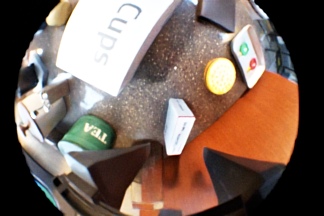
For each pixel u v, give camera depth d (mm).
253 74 135
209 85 136
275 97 87
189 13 89
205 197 108
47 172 83
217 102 171
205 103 170
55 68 104
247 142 113
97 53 53
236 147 127
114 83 66
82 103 150
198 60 128
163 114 176
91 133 131
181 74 139
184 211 110
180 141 133
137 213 167
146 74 136
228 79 129
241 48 105
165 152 244
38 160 81
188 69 136
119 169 51
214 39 109
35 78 79
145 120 180
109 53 54
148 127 190
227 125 170
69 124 174
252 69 125
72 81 125
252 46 103
